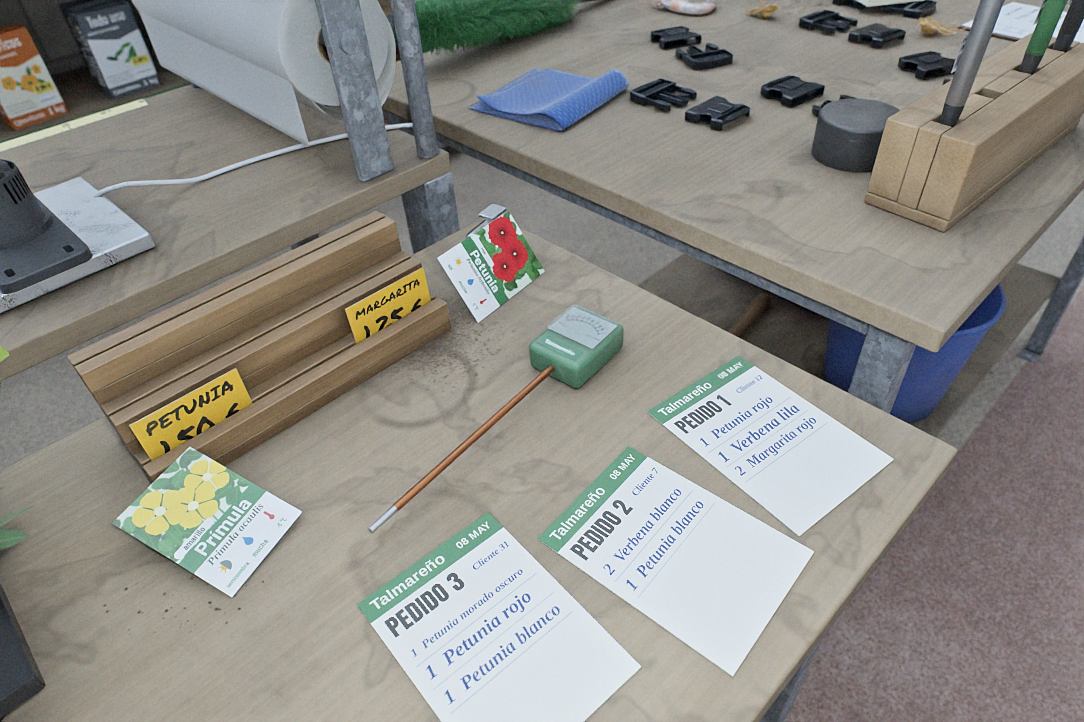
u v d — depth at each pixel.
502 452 0.545
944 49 0.981
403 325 0.619
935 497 1.448
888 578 1.321
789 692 0.746
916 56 0.935
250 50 0.701
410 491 0.500
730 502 0.500
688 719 0.394
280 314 0.590
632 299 0.679
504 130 0.859
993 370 1.711
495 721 0.397
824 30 1.046
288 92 0.695
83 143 0.870
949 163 0.614
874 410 0.557
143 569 0.484
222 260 0.669
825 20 1.067
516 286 0.696
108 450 0.568
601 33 1.105
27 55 1.744
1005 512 1.414
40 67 1.774
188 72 0.870
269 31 0.659
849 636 1.243
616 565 0.466
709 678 0.410
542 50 1.062
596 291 0.692
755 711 0.395
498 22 1.025
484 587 0.459
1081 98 0.741
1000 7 0.552
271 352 0.568
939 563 1.338
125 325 2.024
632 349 0.626
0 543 0.371
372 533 0.496
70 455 0.566
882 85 0.901
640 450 0.539
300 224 0.710
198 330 0.548
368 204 0.756
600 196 0.754
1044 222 0.654
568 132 0.846
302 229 0.714
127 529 0.479
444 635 0.436
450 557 0.477
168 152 0.838
